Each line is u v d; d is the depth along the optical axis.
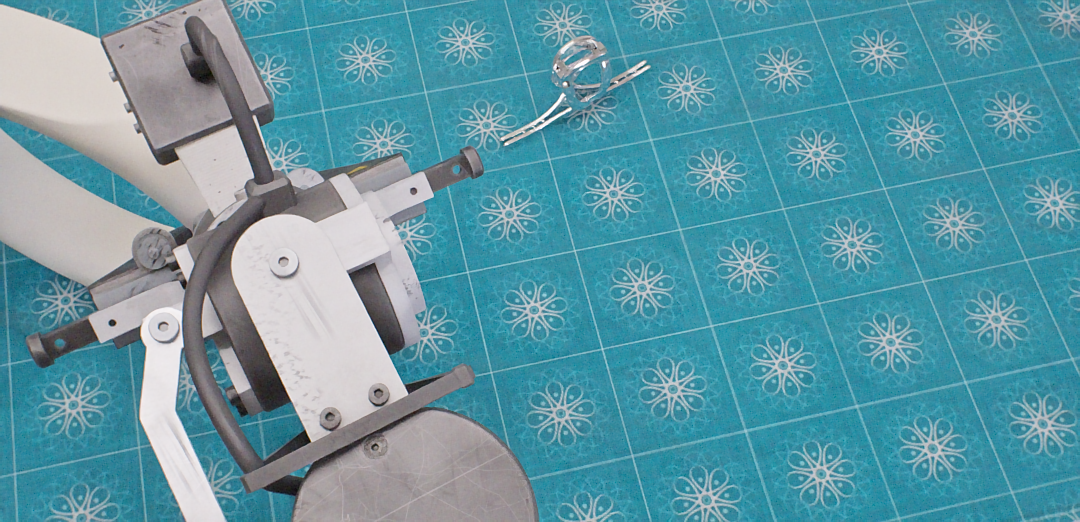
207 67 0.404
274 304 0.341
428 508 0.326
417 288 0.371
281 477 0.319
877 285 0.732
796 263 0.737
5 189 0.626
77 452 0.674
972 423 0.695
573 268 0.732
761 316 0.721
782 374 0.705
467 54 0.799
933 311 0.726
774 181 0.763
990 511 0.673
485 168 0.761
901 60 0.806
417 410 0.333
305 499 0.324
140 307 0.461
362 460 0.328
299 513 0.323
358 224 0.353
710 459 0.681
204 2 0.414
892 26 0.818
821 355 0.711
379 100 0.782
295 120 0.773
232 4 0.812
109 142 0.499
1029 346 0.717
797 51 0.807
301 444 0.393
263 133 0.768
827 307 0.725
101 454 0.674
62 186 0.648
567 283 0.727
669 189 0.758
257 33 0.802
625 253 0.737
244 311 0.348
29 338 0.458
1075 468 0.685
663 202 0.754
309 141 0.767
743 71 0.799
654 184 0.759
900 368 0.709
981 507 0.674
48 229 0.639
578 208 0.750
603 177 0.761
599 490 0.672
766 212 0.753
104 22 0.803
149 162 0.504
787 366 0.707
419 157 0.764
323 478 0.326
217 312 0.347
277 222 0.347
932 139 0.779
